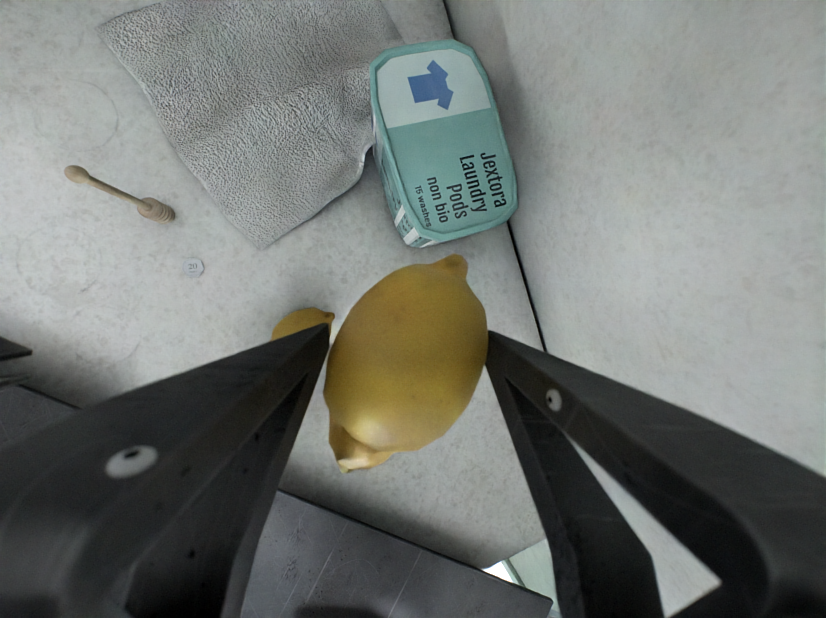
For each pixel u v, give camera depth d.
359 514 0.361
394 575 0.332
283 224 0.341
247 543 0.061
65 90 0.306
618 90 0.223
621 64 0.216
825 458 0.177
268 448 0.071
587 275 0.306
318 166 0.349
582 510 0.068
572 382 0.067
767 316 0.182
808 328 0.167
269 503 0.070
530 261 0.389
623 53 0.213
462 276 0.104
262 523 0.067
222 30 0.315
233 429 0.051
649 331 0.260
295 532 0.313
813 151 0.147
